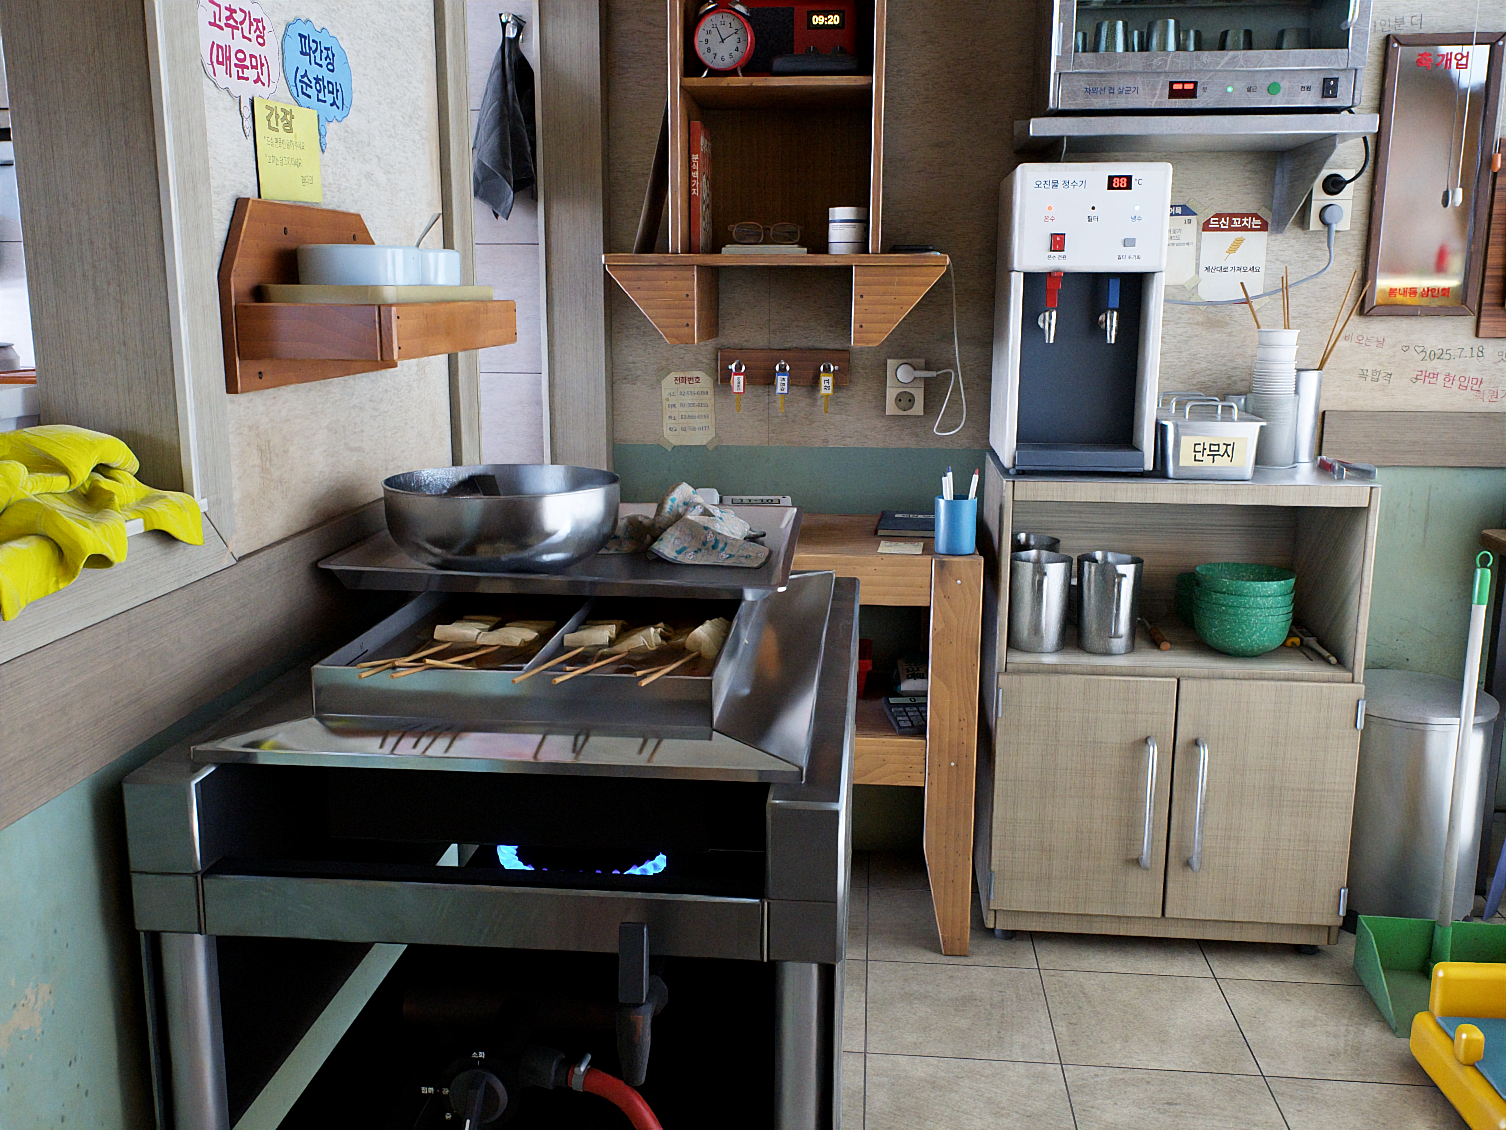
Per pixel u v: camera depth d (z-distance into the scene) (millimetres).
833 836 915
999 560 2362
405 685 1042
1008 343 2344
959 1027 2213
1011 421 2346
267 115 1214
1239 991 2332
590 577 1266
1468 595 2685
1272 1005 2288
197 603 1089
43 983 919
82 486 1012
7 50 1014
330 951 1325
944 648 2338
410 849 1549
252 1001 1159
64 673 913
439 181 1697
